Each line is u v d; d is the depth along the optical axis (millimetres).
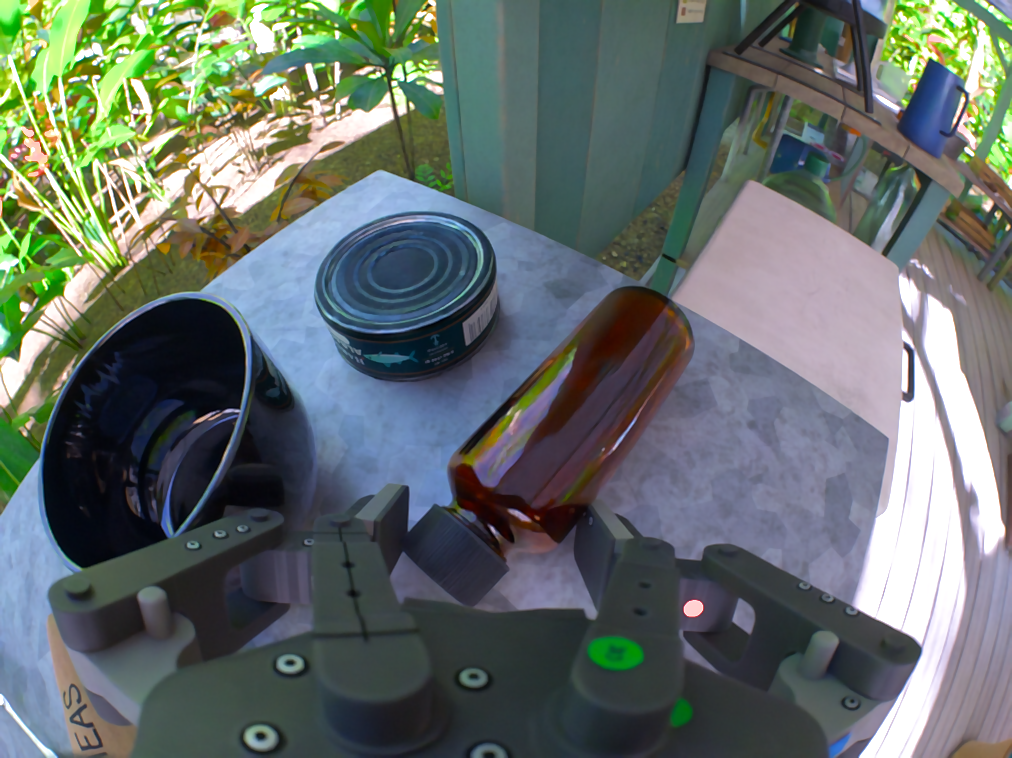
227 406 157
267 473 95
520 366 182
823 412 162
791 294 483
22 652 75
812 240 560
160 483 135
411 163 2167
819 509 136
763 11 812
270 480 96
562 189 473
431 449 160
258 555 74
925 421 1041
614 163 552
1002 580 590
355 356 170
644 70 463
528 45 228
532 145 301
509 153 285
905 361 1205
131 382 123
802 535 130
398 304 164
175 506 132
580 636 53
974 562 687
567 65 339
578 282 211
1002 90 821
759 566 72
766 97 1517
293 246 240
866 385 394
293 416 114
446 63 249
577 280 212
